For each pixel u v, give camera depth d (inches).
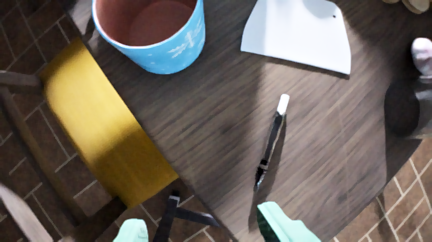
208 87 13.58
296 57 13.76
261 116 13.61
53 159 41.66
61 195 17.49
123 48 8.75
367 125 13.83
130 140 24.00
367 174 13.69
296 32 13.84
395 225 43.43
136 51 8.88
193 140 13.42
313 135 13.67
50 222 40.98
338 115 13.79
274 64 13.78
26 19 42.68
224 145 13.47
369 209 43.37
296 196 13.47
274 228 4.79
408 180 44.01
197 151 13.40
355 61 14.00
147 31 13.29
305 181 13.53
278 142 13.58
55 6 43.03
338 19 14.00
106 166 23.86
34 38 42.57
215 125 13.50
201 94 13.55
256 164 13.48
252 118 13.59
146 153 23.99
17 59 42.23
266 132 13.58
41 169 17.28
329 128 13.73
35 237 12.60
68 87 23.94
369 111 13.88
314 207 13.48
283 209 13.41
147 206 41.96
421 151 44.45
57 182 18.04
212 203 13.29
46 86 24.04
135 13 12.96
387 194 43.67
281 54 13.73
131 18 12.90
